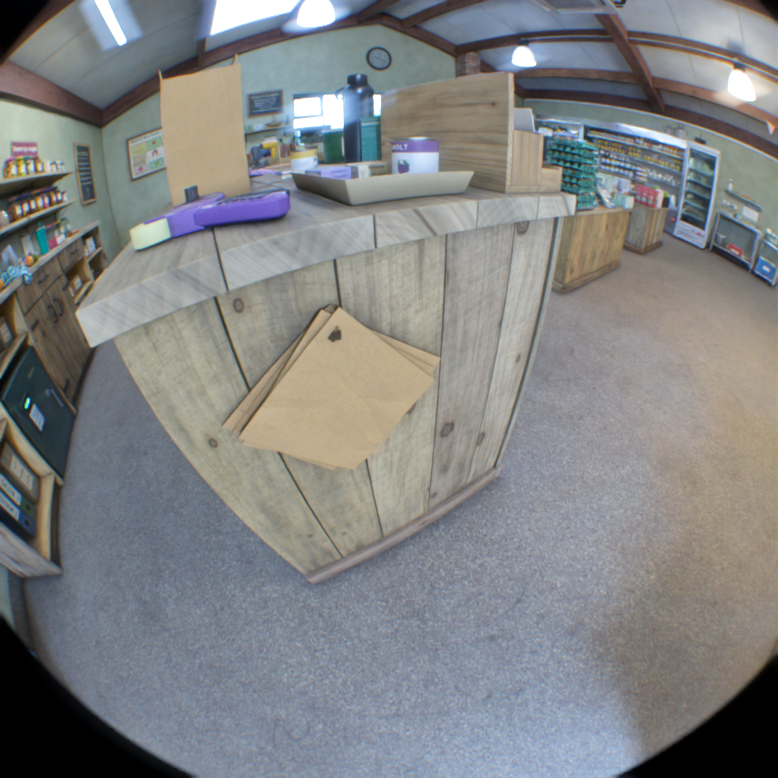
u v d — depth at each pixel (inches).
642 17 62.71
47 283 39.63
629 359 59.76
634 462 38.72
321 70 159.70
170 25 54.65
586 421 47.05
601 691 11.76
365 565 30.39
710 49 47.05
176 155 16.85
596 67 146.80
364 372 15.90
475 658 19.87
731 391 46.83
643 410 47.29
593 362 59.64
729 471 31.27
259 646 19.74
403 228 13.45
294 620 23.53
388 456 22.75
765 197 101.07
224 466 14.61
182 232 12.59
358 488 22.79
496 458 37.59
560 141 66.22
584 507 34.35
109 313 7.73
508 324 23.46
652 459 38.36
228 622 21.45
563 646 18.99
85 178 83.50
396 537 31.55
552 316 74.89
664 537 26.95
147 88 98.37
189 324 10.60
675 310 78.59
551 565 28.42
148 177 134.37
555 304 79.99
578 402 50.81
